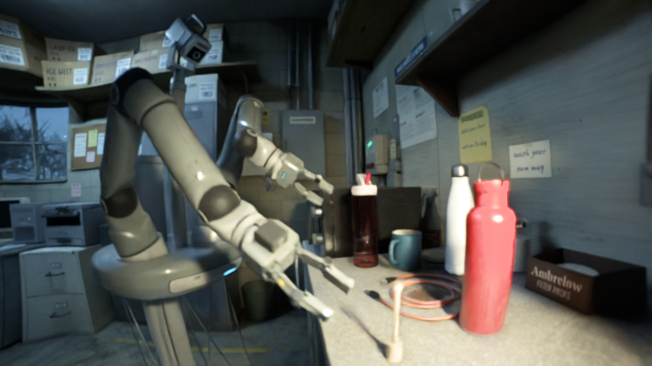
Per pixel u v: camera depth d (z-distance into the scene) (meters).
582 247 0.420
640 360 0.201
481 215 0.300
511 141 0.651
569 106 0.436
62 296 1.272
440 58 0.720
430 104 1.085
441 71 0.817
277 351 1.503
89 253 1.426
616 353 0.207
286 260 0.333
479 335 0.298
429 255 0.671
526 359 0.219
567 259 0.407
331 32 1.665
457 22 0.532
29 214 1.369
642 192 0.312
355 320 0.383
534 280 0.388
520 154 0.619
